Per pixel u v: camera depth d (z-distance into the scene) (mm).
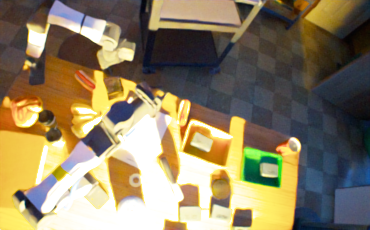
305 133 2221
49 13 622
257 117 2115
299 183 1998
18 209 468
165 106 1086
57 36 1835
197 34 2011
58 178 477
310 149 2171
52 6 629
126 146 962
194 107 1127
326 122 2368
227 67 2222
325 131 2317
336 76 2116
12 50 1676
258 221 1013
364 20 2682
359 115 2486
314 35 2885
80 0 2032
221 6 1552
